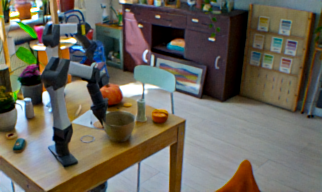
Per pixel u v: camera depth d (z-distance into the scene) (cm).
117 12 520.5
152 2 419.9
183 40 427.6
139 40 455.3
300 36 331.4
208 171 284.0
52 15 318.8
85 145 182.3
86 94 239.0
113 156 171.8
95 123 199.2
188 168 289.7
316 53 333.0
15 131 200.6
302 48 333.8
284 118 350.3
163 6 410.6
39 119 211.5
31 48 448.8
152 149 189.7
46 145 185.0
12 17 443.0
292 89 354.9
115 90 217.2
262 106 376.7
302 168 276.9
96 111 181.1
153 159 304.7
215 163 292.8
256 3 362.5
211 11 372.9
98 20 520.0
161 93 423.6
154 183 276.1
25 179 165.8
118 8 516.3
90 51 242.0
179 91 421.0
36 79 226.9
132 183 278.1
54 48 215.8
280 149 303.0
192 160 299.1
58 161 171.2
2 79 205.1
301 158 288.8
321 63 332.4
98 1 509.0
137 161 185.0
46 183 156.7
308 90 350.8
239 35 371.3
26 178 164.0
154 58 439.8
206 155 304.0
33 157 175.8
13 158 176.2
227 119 356.9
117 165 176.2
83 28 231.8
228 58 371.5
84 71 168.6
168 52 468.0
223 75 379.7
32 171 165.4
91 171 165.2
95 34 524.9
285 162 285.9
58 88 157.0
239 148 309.4
